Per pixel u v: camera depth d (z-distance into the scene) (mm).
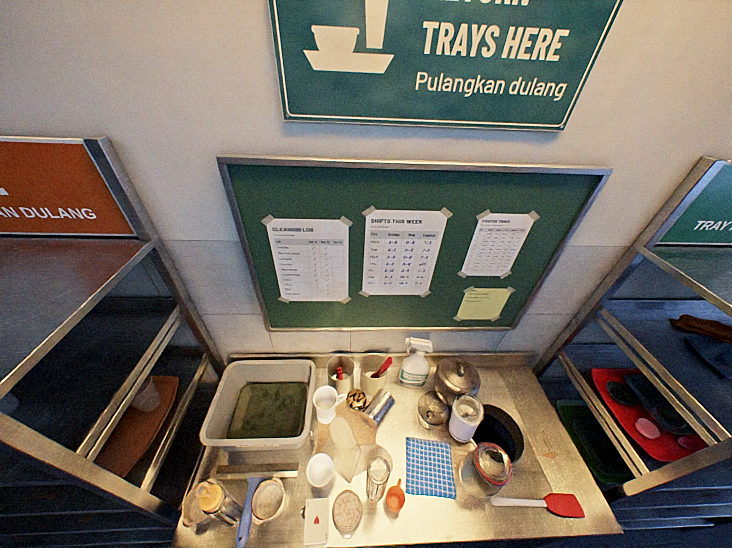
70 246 648
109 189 605
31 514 674
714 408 687
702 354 799
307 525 726
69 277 565
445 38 477
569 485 841
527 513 785
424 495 807
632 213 724
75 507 682
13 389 652
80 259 612
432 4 449
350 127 567
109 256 625
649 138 604
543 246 763
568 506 793
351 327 957
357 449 878
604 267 842
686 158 635
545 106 549
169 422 843
